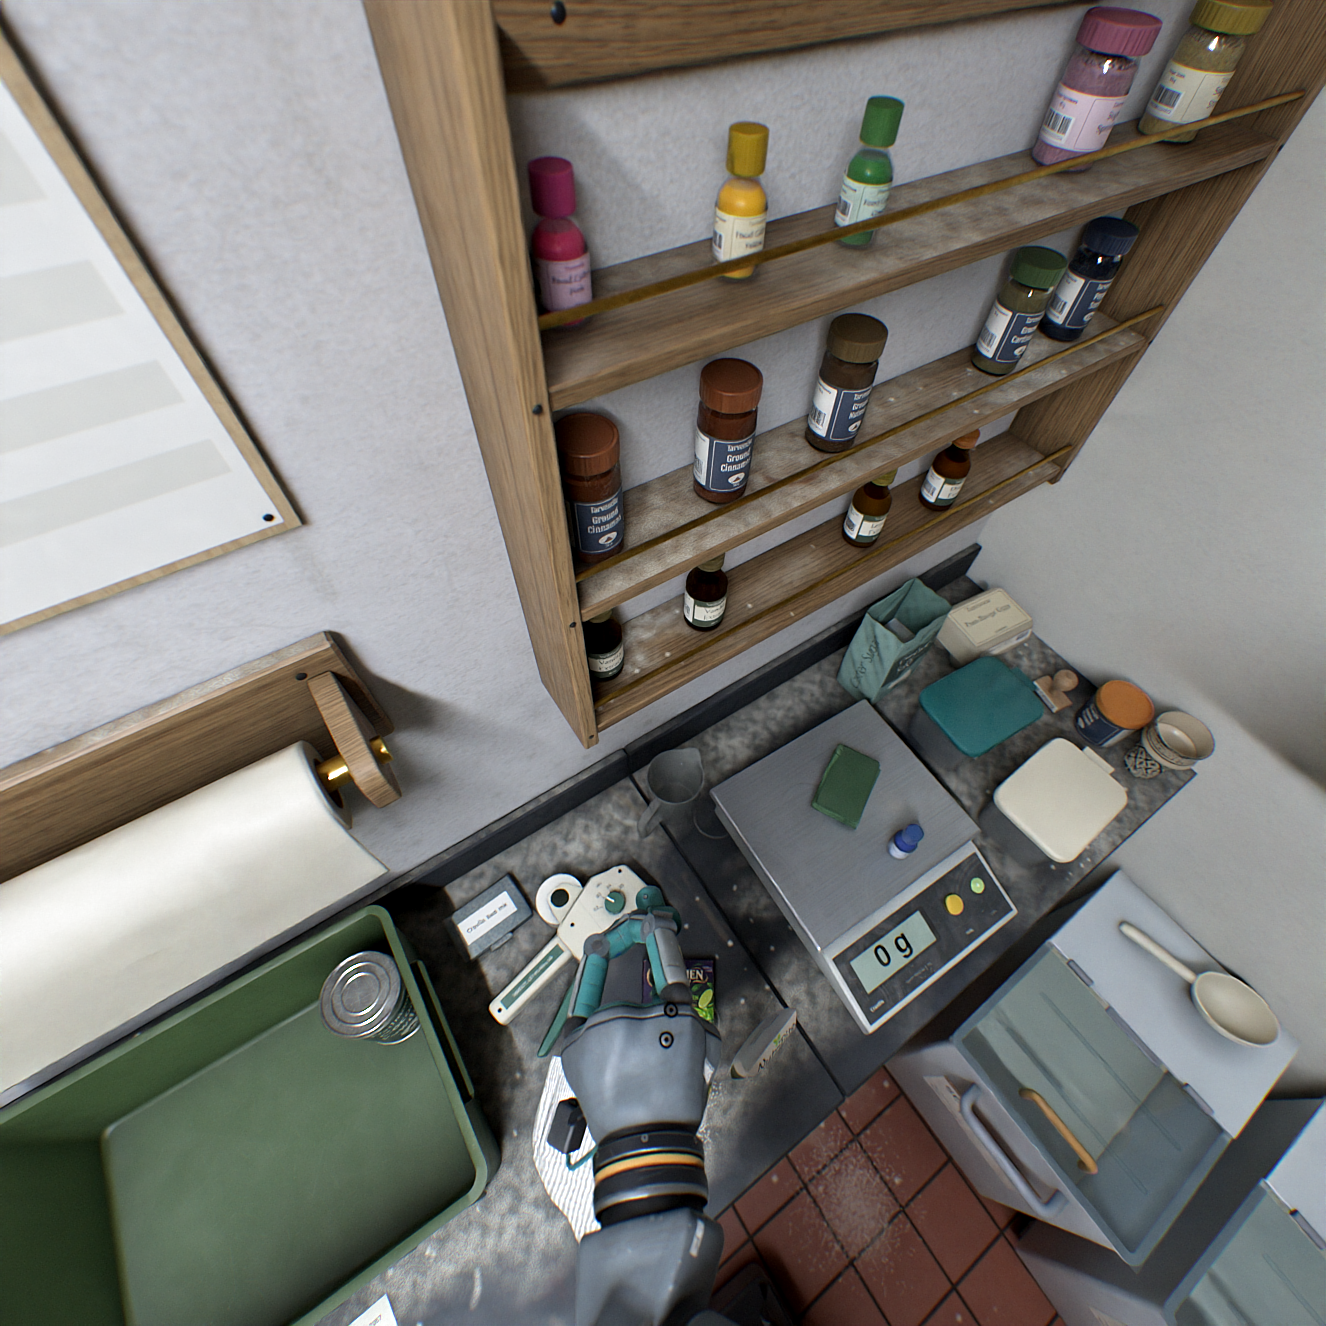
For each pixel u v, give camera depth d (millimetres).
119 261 264
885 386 643
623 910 828
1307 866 949
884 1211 1404
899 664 970
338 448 380
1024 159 515
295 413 353
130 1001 453
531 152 329
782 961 844
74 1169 662
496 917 841
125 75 236
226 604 411
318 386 350
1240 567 846
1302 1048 1095
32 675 372
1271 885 1009
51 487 306
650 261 398
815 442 580
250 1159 705
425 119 254
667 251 406
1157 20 441
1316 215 648
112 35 228
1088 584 1037
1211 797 1026
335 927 705
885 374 646
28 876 399
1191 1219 1023
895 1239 1379
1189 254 653
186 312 295
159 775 455
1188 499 861
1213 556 867
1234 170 598
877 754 920
